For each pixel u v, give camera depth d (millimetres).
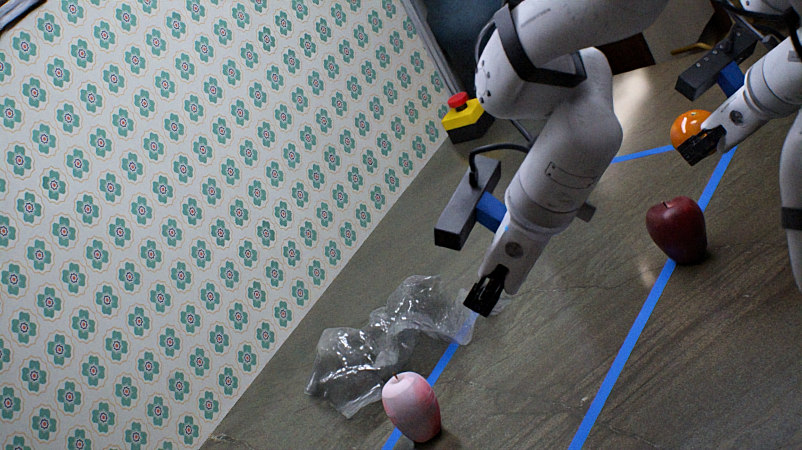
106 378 2334
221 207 2595
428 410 2126
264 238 2665
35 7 2353
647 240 2365
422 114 3097
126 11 2502
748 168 2416
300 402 2434
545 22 1543
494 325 2357
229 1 2702
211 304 2537
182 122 2558
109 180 2409
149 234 2455
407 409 2117
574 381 2110
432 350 2380
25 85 2311
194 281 2515
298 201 2753
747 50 2014
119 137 2442
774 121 2517
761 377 1915
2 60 2285
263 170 2694
